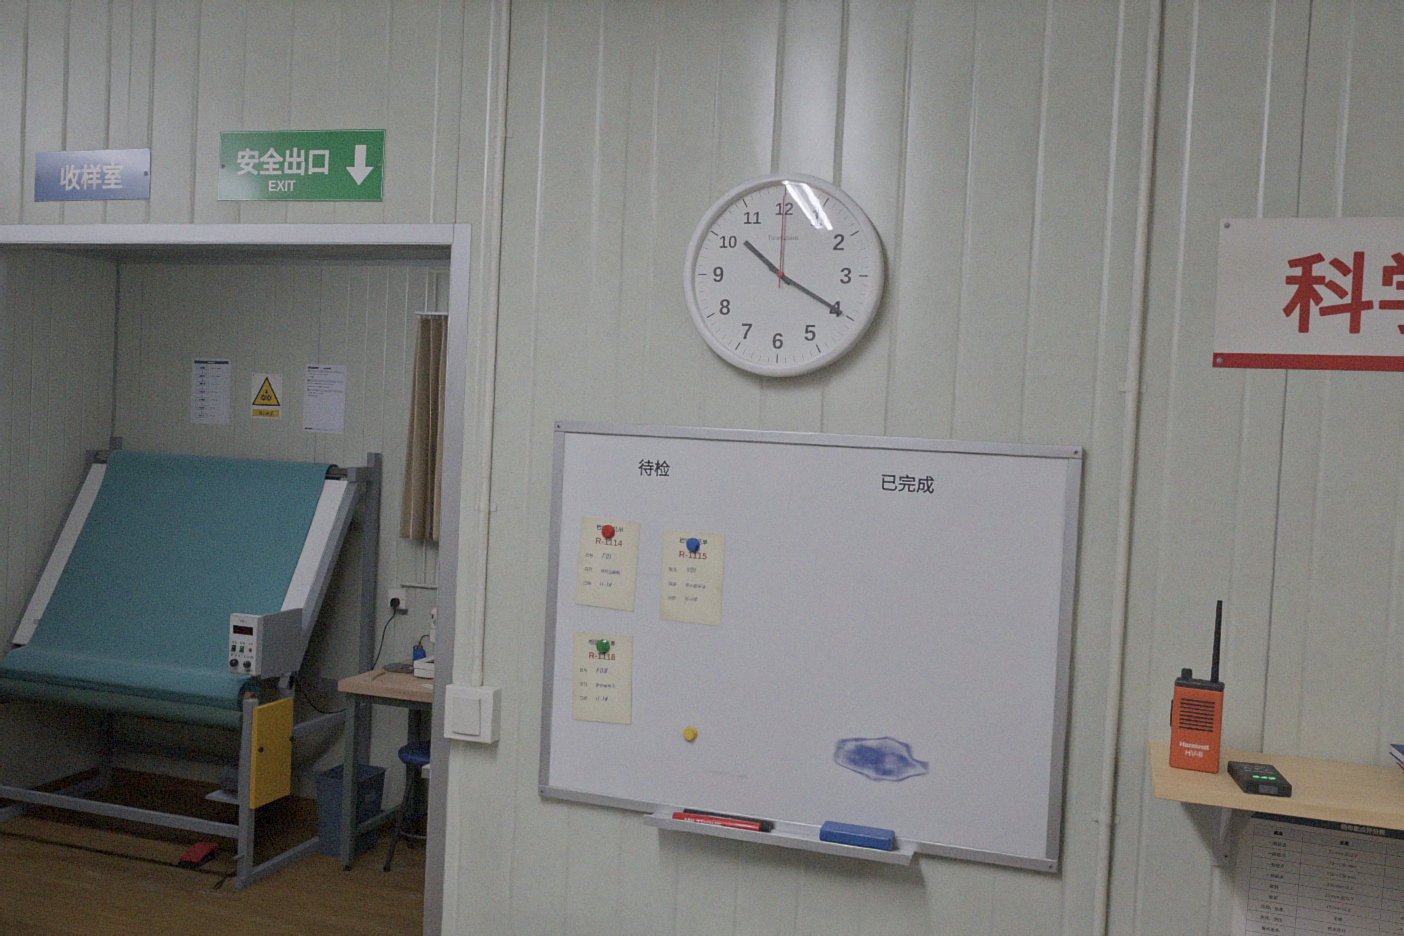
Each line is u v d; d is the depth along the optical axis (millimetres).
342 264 5486
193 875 4801
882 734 1846
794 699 1885
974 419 1808
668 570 1942
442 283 5342
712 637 1923
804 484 1874
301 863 4983
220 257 5649
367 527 5386
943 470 1811
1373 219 1644
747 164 1904
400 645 5439
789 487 1881
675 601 1939
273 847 5147
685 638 1937
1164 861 1740
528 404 2024
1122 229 1741
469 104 2045
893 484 1834
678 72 1935
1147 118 1713
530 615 2030
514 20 2018
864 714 1853
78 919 4346
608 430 1964
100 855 4962
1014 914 1804
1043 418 1778
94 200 2281
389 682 4892
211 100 2199
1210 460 1712
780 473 1885
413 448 5222
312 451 5556
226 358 5686
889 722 1842
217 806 5634
